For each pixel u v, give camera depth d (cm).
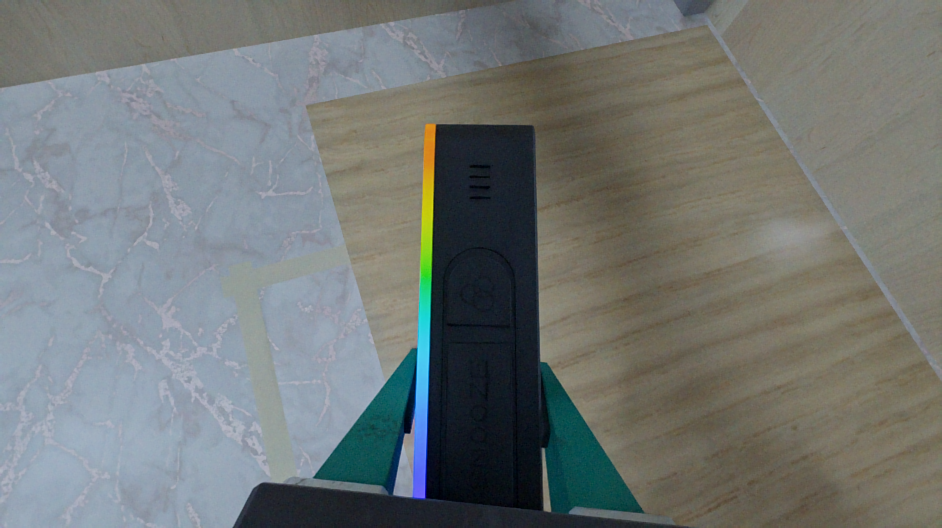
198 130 53.1
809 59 56.8
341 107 55.9
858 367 51.2
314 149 53.9
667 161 58.3
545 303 49.9
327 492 8.0
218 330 45.7
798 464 46.8
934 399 50.8
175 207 49.6
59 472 40.1
